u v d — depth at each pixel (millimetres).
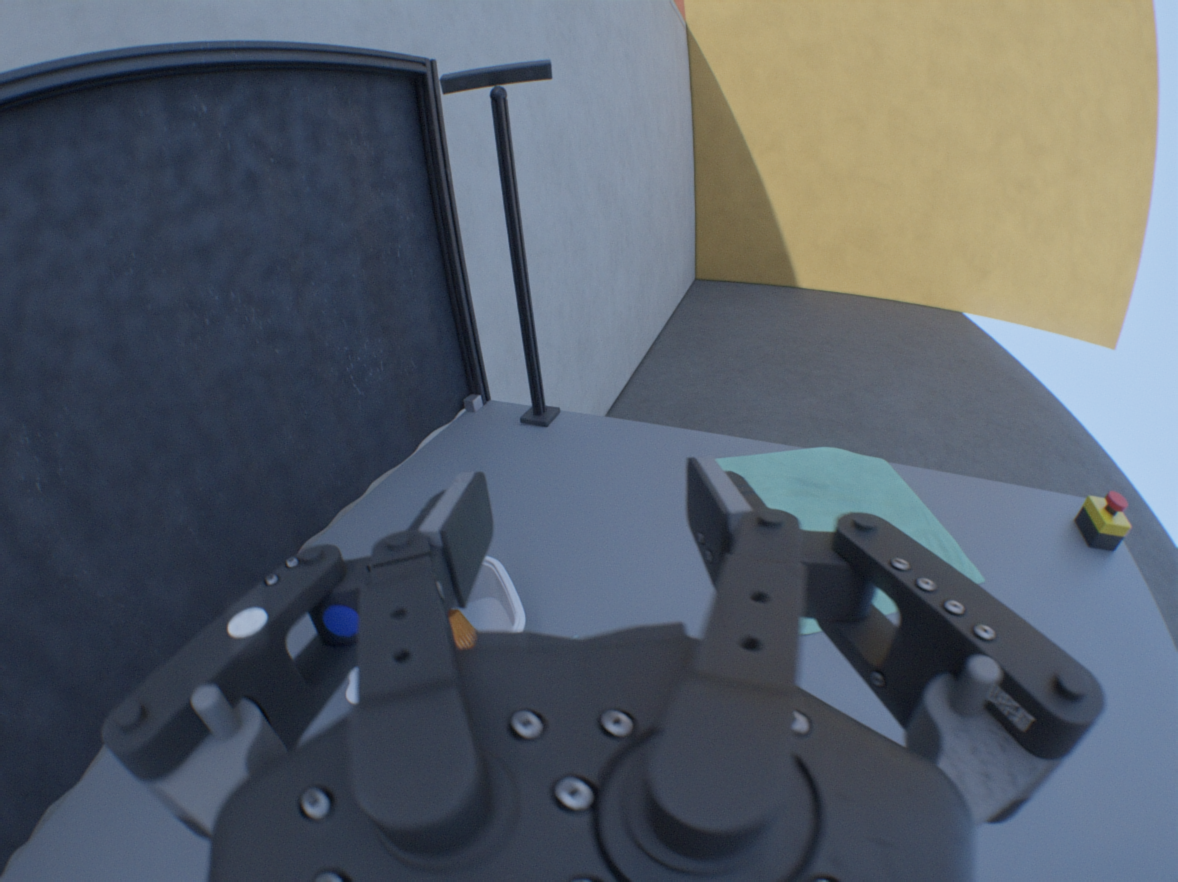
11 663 178
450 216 704
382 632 51
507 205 626
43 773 169
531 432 801
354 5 596
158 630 361
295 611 65
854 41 3082
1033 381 2566
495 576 456
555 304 1774
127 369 319
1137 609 258
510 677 50
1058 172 2630
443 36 857
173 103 274
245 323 446
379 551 80
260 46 311
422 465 740
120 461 320
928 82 2956
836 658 368
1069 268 3096
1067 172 2556
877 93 3321
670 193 3590
